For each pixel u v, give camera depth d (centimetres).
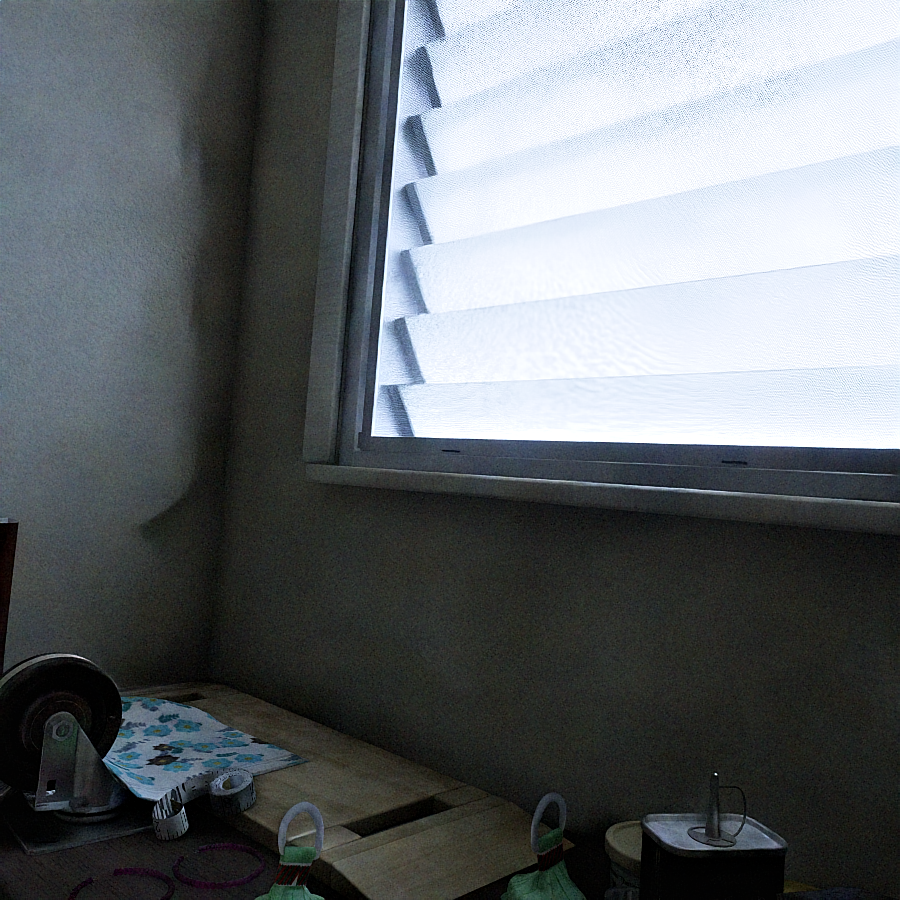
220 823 69.9
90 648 108.6
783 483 65.3
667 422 74.1
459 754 85.6
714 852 45.5
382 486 92.9
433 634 89.6
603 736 74.1
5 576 88.4
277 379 114.3
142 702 88.9
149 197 112.7
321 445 104.2
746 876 46.1
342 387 104.4
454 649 87.3
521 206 88.2
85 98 106.8
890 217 69.0
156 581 114.5
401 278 100.7
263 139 121.9
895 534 56.6
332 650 101.2
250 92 123.1
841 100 71.5
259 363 117.8
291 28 119.0
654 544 72.2
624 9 81.3
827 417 70.4
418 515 92.8
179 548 116.7
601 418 79.0
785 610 64.0
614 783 73.0
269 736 87.7
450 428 92.7
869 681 59.7
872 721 59.3
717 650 67.5
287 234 115.6
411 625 92.1
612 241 79.9
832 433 64.3
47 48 103.6
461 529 88.1
